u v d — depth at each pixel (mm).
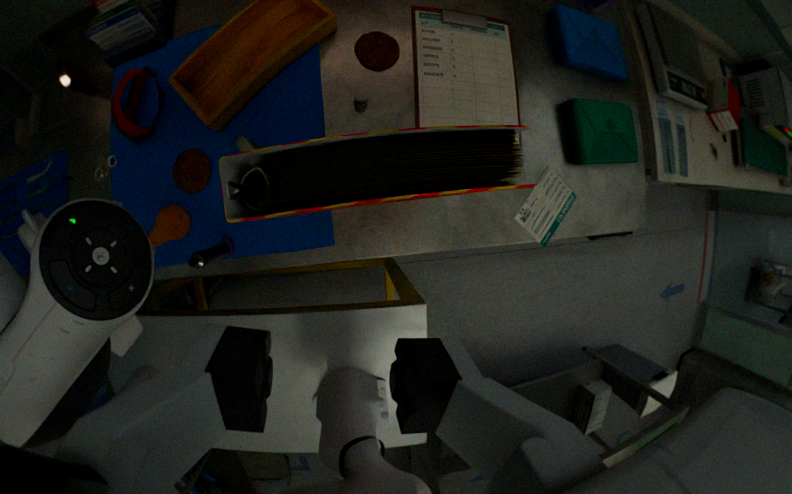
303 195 226
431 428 57
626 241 1635
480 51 490
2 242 388
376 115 494
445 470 1500
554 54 510
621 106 503
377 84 484
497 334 1599
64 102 368
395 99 493
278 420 634
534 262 1558
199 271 496
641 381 1187
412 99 496
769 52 401
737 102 522
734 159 669
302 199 212
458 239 546
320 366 623
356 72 476
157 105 432
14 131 352
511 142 228
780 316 2703
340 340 619
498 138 223
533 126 530
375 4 455
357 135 202
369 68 474
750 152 594
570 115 515
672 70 516
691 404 1687
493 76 501
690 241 1753
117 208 123
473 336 1580
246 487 969
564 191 557
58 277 82
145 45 380
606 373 1584
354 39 464
